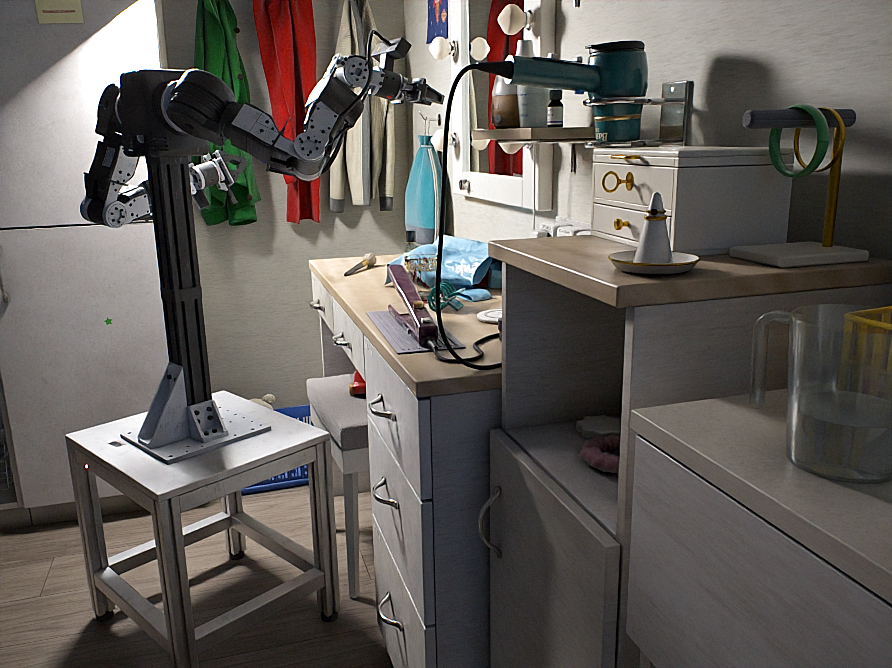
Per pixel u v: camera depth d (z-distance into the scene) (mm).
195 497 1452
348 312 1607
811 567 462
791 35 943
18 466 2142
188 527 1944
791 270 775
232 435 1640
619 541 798
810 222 942
